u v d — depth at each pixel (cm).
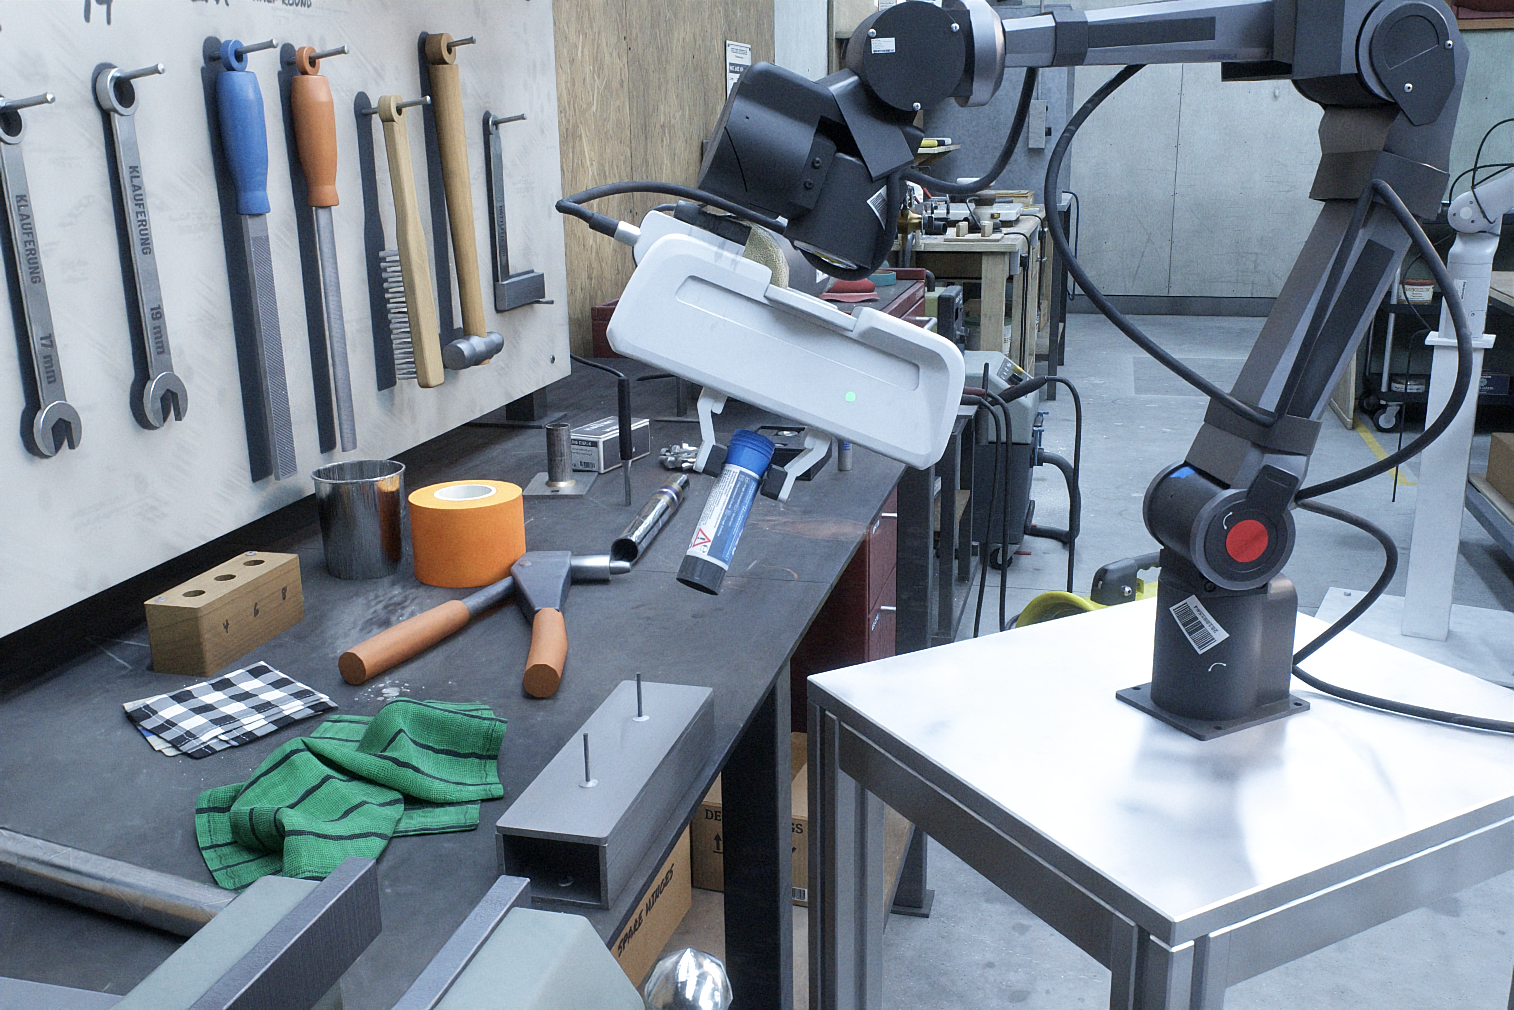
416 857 69.5
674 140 275.2
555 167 167.3
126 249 95.4
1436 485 323.4
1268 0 74.7
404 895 66.1
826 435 77.5
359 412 126.3
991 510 300.7
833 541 121.1
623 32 244.1
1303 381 80.4
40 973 60.3
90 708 88.0
